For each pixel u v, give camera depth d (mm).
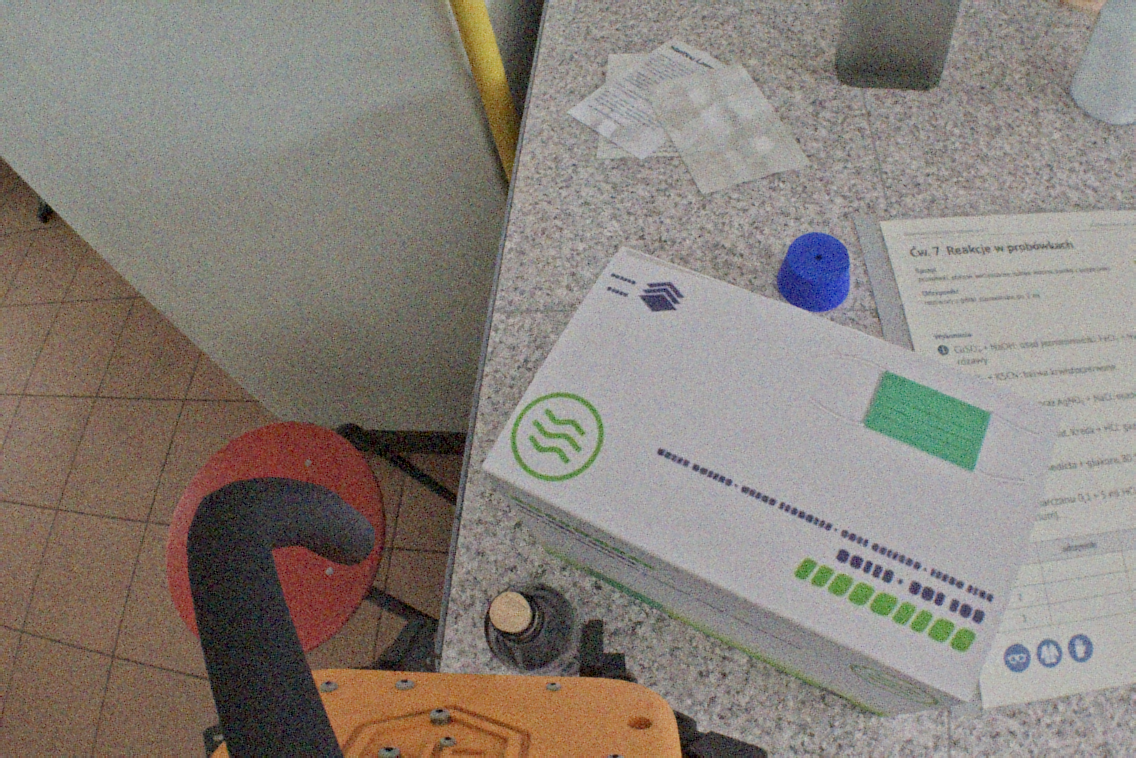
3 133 671
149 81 609
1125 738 277
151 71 597
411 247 823
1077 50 495
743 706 325
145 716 1227
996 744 292
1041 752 285
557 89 552
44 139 681
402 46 569
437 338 1008
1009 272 409
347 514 60
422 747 135
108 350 1699
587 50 571
